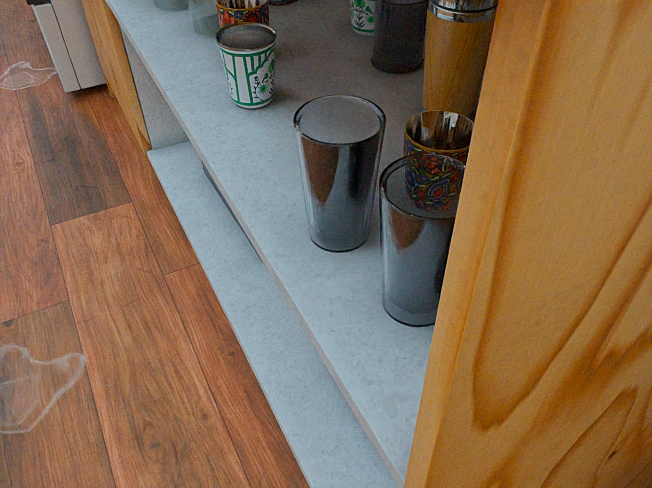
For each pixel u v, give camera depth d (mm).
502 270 247
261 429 996
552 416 414
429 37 707
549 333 315
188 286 1232
